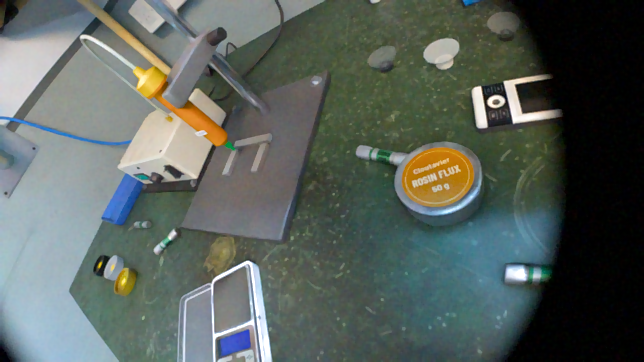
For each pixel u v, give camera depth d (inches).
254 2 24.41
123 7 29.14
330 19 18.43
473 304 6.12
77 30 28.23
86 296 21.43
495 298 5.84
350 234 9.45
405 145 9.79
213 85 26.84
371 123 11.38
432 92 10.11
